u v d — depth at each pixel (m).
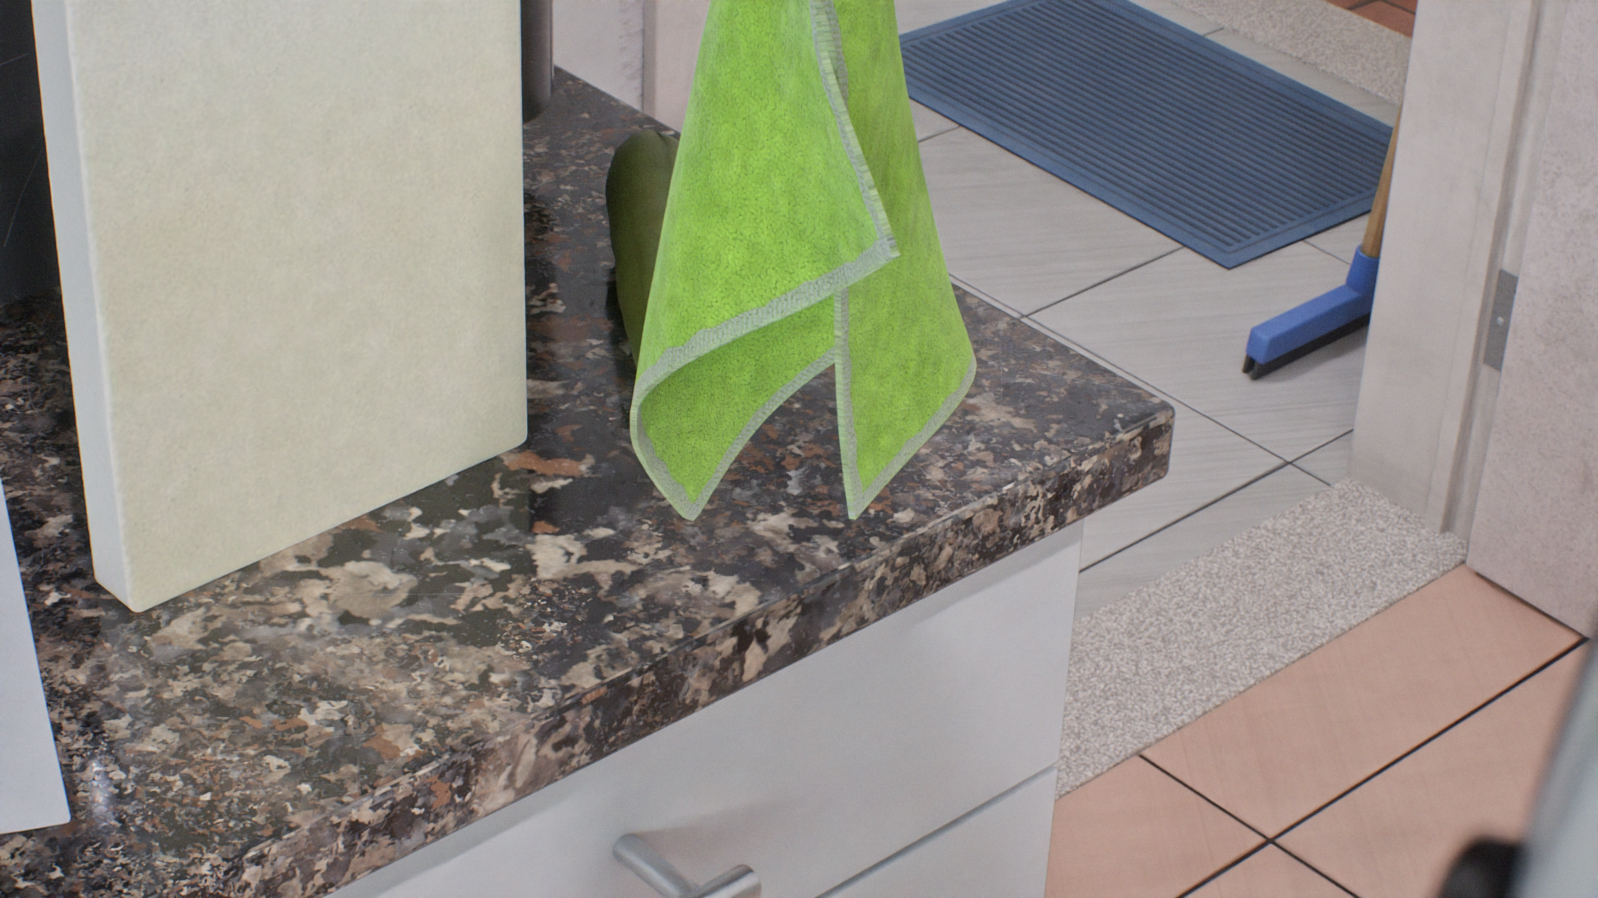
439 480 0.936
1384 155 3.148
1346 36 3.405
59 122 0.788
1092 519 2.548
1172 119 3.198
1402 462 2.561
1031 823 1.110
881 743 1.021
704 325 0.719
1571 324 2.313
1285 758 2.279
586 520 0.920
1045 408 0.985
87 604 0.873
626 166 1.041
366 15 0.834
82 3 0.765
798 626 0.901
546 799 0.912
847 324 0.708
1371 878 2.162
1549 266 2.311
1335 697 2.346
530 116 1.089
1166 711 2.319
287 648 0.859
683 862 0.974
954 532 0.934
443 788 0.824
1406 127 2.426
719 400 0.813
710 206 0.716
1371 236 2.767
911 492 0.940
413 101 0.860
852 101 0.678
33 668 0.845
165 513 0.861
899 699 1.016
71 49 0.769
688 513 0.819
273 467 0.883
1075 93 3.244
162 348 0.834
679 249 0.726
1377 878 2.162
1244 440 2.664
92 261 0.804
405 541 0.907
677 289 0.727
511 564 0.899
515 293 0.923
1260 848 2.190
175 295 0.829
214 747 0.819
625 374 0.994
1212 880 2.157
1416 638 2.417
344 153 0.850
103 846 0.782
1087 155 3.119
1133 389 0.997
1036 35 3.367
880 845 1.048
